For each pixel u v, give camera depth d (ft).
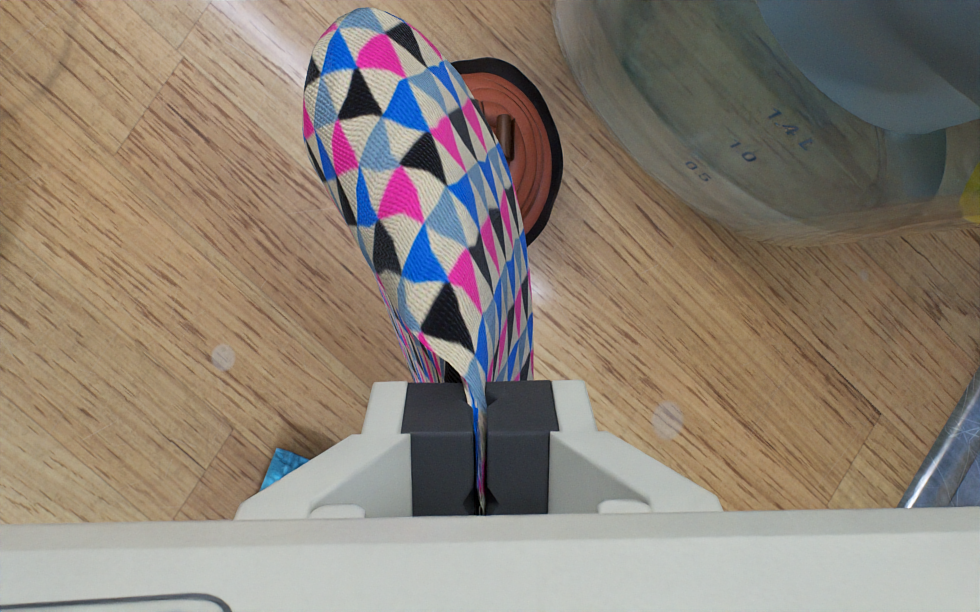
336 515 0.296
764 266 1.193
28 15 1.057
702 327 1.180
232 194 1.091
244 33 1.094
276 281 1.099
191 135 1.084
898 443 1.222
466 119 0.498
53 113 1.061
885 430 1.219
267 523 0.249
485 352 0.414
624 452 0.343
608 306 1.161
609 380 1.161
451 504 0.370
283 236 1.100
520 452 0.364
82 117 1.066
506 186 0.535
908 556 0.235
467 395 0.390
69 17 1.064
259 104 1.096
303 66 1.104
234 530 0.244
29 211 1.056
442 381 0.469
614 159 1.163
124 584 0.220
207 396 1.086
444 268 0.411
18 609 0.211
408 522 0.250
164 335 1.079
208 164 1.087
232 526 0.247
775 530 0.245
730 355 1.186
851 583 0.224
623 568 0.228
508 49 1.143
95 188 1.068
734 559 0.232
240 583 0.221
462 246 0.426
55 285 1.061
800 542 0.239
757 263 1.192
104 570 0.224
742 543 0.239
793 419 1.199
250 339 1.094
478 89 0.968
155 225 1.078
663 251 1.173
